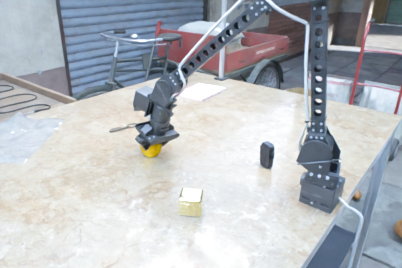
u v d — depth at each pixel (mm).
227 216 838
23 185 954
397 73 5746
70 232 780
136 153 1134
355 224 2184
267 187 956
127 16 3330
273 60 3378
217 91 1735
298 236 775
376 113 1493
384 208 2340
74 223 809
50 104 1873
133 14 3390
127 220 821
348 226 2166
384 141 1235
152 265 693
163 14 3694
